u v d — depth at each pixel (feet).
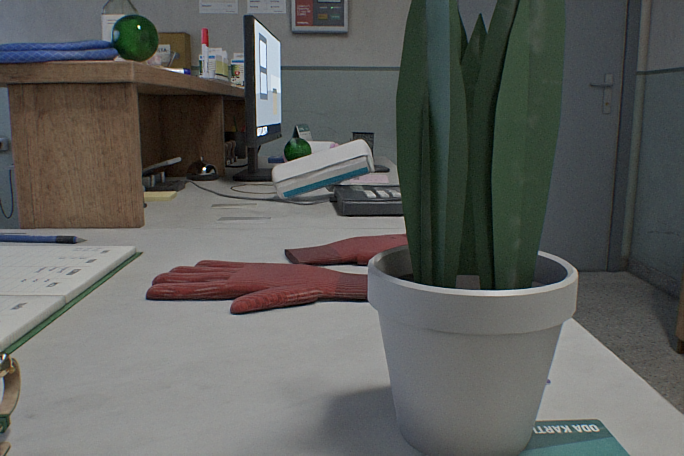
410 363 0.979
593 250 11.571
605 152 11.204
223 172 5.367
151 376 1.330
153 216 3.356
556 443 1.057
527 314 0.889
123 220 2.999
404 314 0.936
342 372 1.360
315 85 10.866
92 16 10.517
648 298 9.944
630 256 11.619
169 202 3.872
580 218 11.440
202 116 5.265
